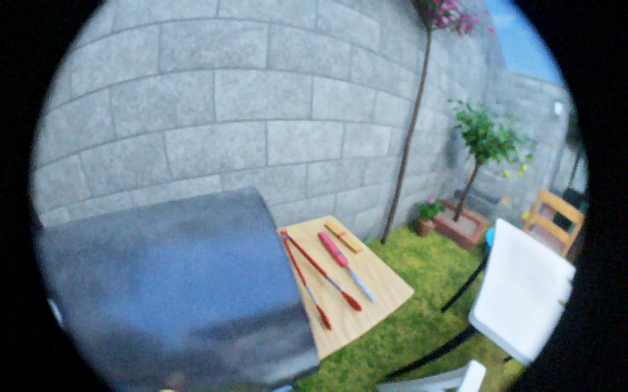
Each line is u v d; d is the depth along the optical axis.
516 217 1.716
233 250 0.164
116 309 0.084
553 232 0.430
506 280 0.280
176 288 0.122
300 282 0.337
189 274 0.134
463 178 2.459
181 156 0.551
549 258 0.280
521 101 1.297
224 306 0.131
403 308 0.905
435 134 1.323
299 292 0.160
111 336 0.068
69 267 0.073
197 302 0.124
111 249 0.115
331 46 0.620
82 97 0.244
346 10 0.552
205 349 0.107
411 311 0.877
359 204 1.161
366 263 0.388
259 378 0.122
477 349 0.515
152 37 0.309
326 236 0.449
